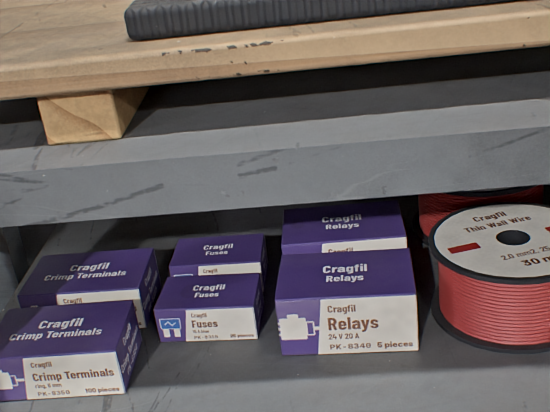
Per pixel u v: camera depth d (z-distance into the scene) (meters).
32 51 0.423
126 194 0.403
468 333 0.532
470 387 0.488
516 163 0.384
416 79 0.461
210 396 0.509
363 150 0.386
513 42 0.385
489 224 0.556
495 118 0.392
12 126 0.468
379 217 0.606
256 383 0.515
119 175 0.398
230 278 0.583
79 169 0.398
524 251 0.518
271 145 0.393
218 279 0.584
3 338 0.532
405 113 0.413
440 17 0.389
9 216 0.412
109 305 0.555
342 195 0.397
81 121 0.422
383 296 0.510
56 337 0.526
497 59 0.478
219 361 0.541
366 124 0.405
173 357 0.551
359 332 0.524
